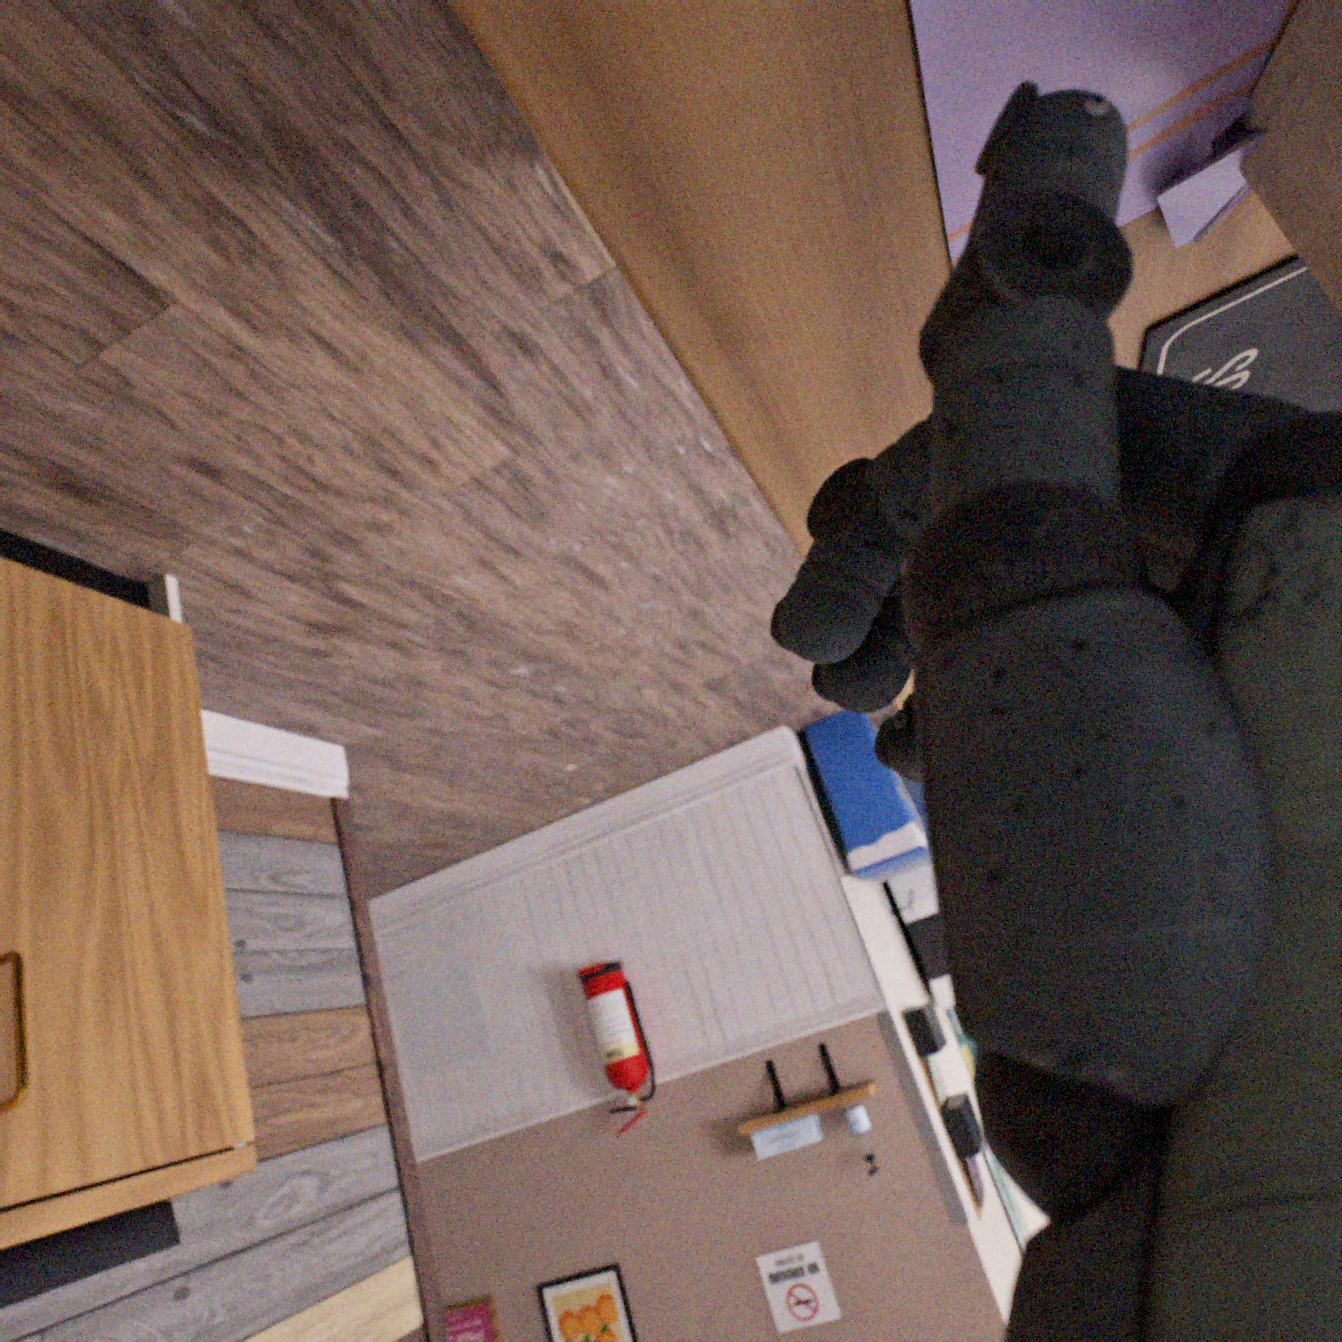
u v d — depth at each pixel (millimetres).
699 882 3096
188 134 843
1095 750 70
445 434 1310
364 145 901
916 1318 2557
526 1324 2953
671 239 170
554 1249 2978
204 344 1052
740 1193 2809
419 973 3415
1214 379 277
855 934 2868
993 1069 75
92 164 841
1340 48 156
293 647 1708
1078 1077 67
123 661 1233
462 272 1069
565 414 1348
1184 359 261
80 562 1313
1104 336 91
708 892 3076
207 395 1119
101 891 1065
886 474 129
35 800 1036
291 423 1202
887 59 150
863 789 3069
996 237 93
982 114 164
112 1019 1013
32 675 1099
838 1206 2699
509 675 2102
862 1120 2655
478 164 955
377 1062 1873
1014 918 71
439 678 2008
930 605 85
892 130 163
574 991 3168
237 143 863
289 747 1995
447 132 914
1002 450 86
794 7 138
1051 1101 69
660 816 3200
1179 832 66
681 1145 2909
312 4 779
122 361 1040
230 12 766
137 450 1164
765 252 180
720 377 210
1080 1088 68
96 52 763
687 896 3100
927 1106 2730
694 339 196
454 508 1472
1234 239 221
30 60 754
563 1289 2925
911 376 232
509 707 2269
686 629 2167
